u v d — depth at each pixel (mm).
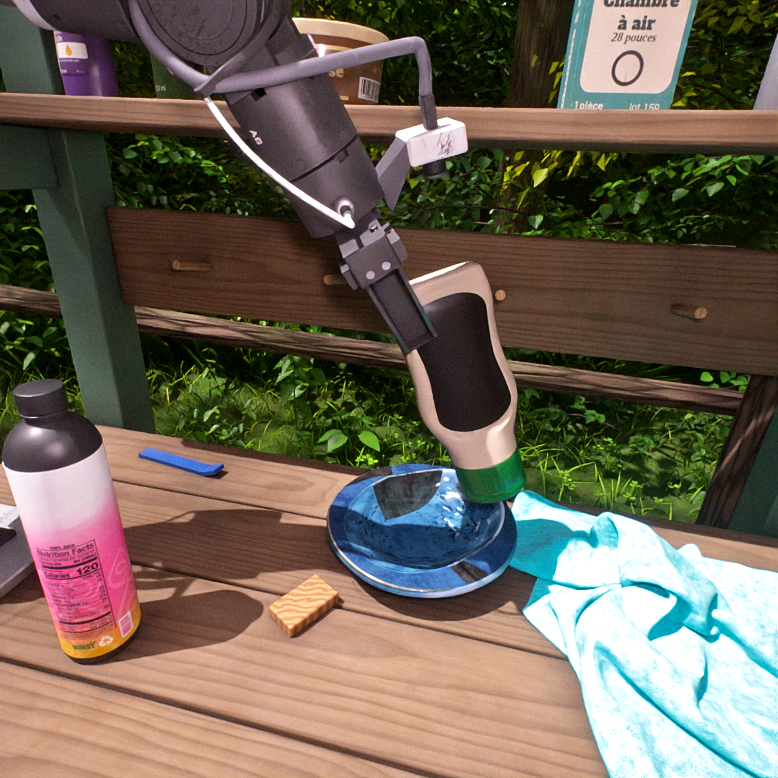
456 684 360
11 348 2544
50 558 321
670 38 354
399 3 3222
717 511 678
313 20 366
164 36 243
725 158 2308
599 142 337
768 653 374
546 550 460
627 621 368
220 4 231
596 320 520
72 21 253
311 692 350
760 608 434
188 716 333
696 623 389
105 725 327
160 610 408
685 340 509
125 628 369
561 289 516
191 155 2150
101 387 663
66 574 327
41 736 320
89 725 327
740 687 367
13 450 294
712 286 484
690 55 4426
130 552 466
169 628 393
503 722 337
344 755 316
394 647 385
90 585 337
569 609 391
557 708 348
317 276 571
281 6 266
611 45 359
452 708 344
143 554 464
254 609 412
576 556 462
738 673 377
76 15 249
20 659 368
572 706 350
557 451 2146
